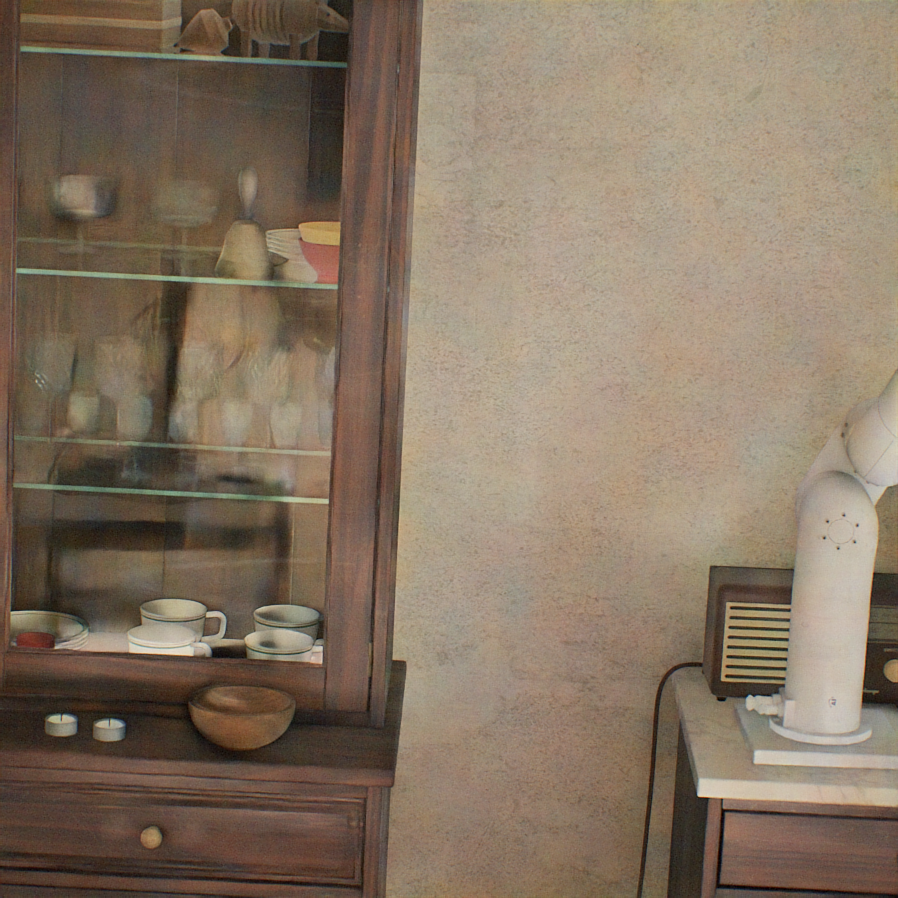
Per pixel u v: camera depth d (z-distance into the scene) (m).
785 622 3.462
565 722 3.688
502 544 3.638
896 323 3.565
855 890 3.229
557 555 3.640
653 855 3.725
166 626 3.470
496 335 3.579
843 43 3.491
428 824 3.722
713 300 3.564
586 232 3.548
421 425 3.606
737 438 3.601
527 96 3.513
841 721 3.292
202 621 3.540
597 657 3.668
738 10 3.485
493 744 3.696
